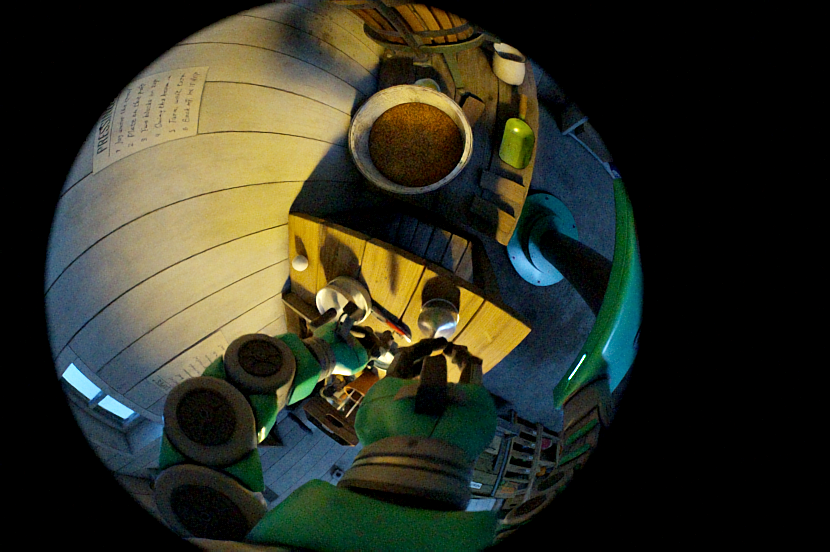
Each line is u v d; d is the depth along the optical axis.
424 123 0.289
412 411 0.067
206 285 0.335
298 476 0.839
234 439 0.068
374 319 0.413
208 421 0.067
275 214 0.411
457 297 0.263
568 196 0.269
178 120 0.095
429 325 0.277
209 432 0.062
